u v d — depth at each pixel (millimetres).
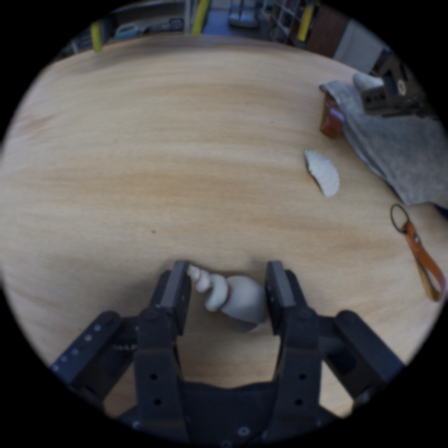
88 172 148
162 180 151
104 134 164
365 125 167
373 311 128
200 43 250
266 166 165
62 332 99
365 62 1284
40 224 126
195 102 187
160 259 130
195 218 143
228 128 176
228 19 2470
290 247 142
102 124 168
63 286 113
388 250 149
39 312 100
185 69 212
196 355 110
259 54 248
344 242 148
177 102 185
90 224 133
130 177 150
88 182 145
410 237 149
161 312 75
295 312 74
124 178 149
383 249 149
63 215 132
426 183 140
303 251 142
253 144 172
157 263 129
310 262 139
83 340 54
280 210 152
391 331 121
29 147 153
